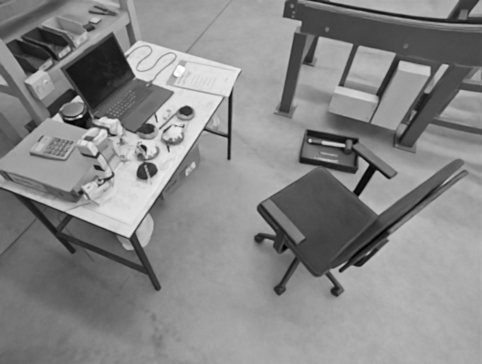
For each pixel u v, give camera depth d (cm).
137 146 131.8
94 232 192.5
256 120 255.8
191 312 166.9
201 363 153.6
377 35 192.0
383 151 239.2
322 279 179.5
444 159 236.1
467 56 185.1
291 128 251.4
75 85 136.4
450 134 251.7
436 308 173.0
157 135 141.8
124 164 131.2
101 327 161.7
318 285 177.4
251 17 352.8
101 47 144.0
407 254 190.4
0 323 163.3
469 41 180.0
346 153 234.2
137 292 172.2
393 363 157.0
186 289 173.7
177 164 132.2
